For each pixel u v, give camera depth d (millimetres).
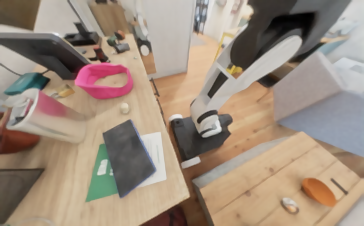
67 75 307
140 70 361
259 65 248
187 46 1469
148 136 209
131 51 454
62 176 165
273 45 222
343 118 600
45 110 150
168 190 157
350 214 435
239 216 416
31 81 269
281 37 212
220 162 939
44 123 143
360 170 925
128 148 184
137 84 313
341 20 997
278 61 247
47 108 155
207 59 2177
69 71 297
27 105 133
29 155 183
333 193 427
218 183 482
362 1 946
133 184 152
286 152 579
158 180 163
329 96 570
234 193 461
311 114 676
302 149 591
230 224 402
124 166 166
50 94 264
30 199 147
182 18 1162
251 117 1262
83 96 276
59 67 287
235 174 507
